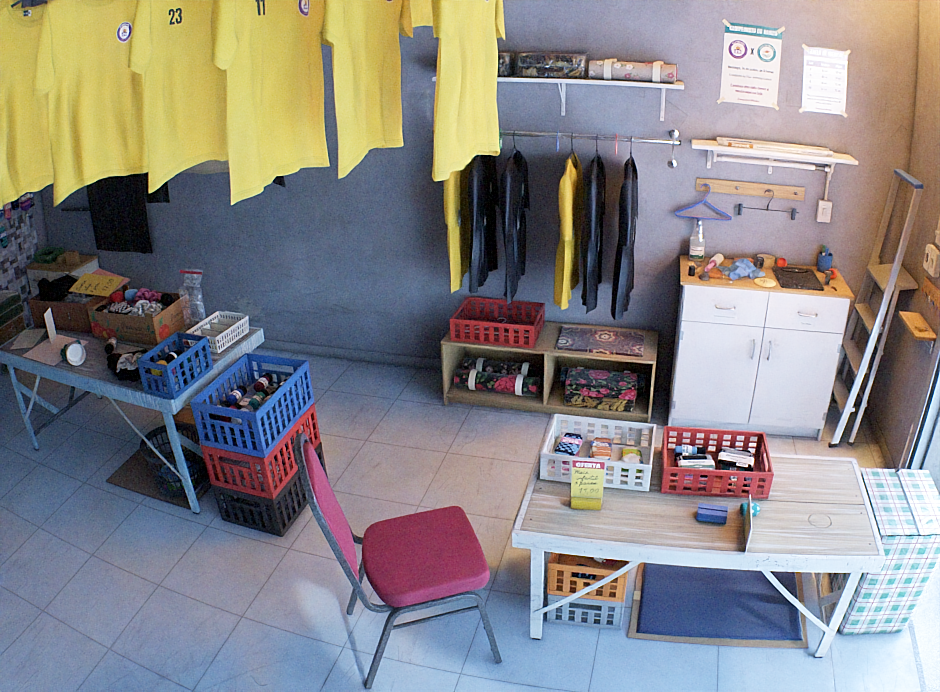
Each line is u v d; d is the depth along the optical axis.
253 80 1.755
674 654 2.272
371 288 4.202
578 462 2.195
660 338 3.981
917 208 2.982
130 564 2.484
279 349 4.507
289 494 2.925
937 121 2.875
